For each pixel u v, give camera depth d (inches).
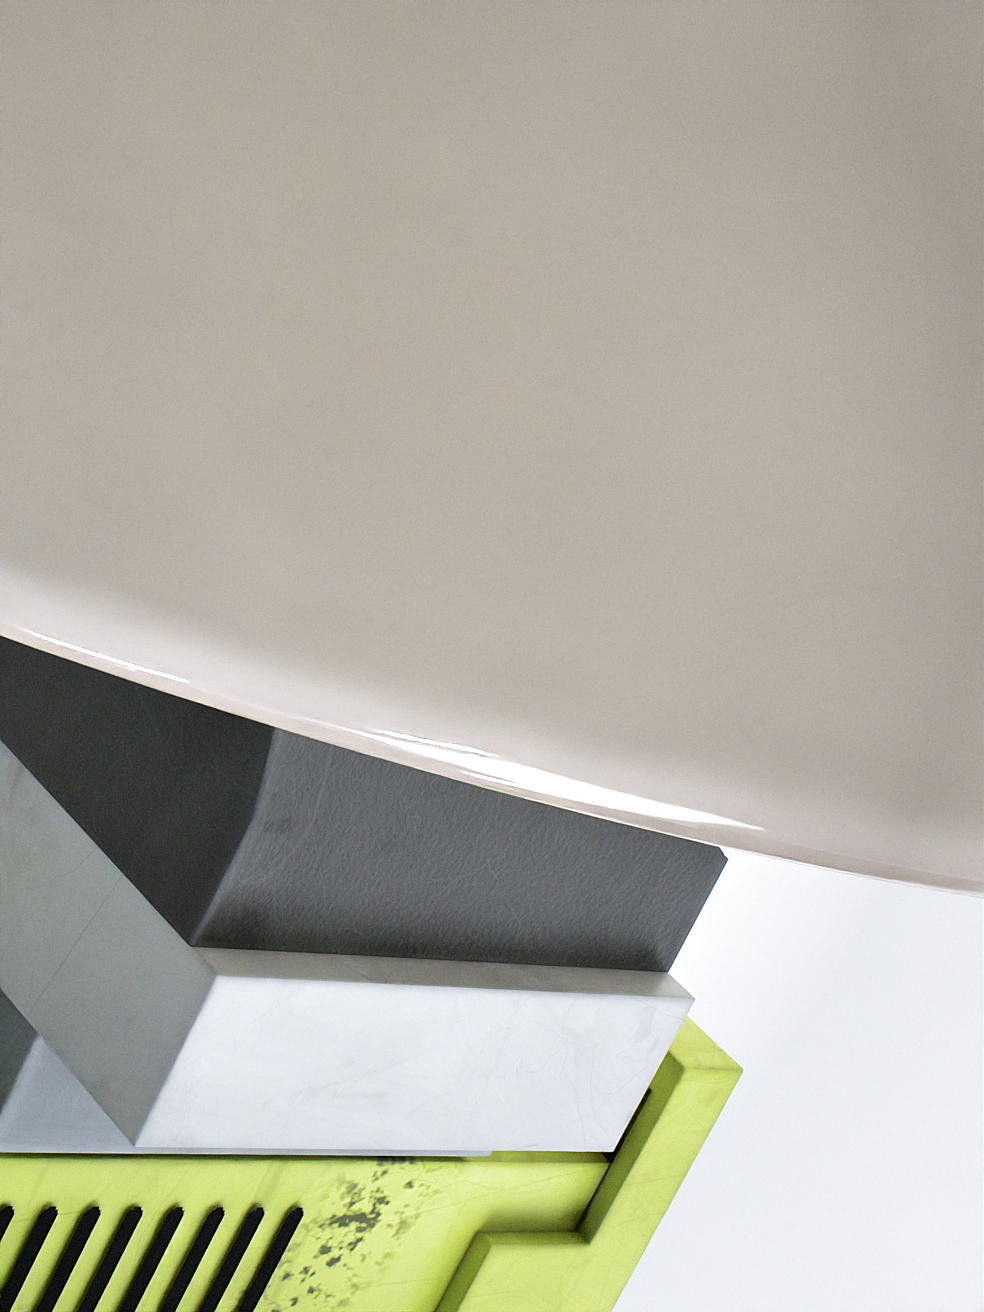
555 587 4.33
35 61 4.45
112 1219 8.62
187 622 4.37
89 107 4.41
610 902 8.41
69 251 4.42
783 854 4.46
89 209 4.41
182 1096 7.83
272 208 4.34
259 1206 8.88
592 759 4.36
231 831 7.70
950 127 4.32
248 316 4.35
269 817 7.68
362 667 4.34
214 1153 8.63
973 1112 38.91
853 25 4.29
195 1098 7.85
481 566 4.33
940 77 4.31
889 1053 40.01
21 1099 8.19
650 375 4.31
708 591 4.34
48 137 4.43
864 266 4.32
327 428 4.34
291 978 7.82
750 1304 41.14
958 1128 39.05
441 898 8.10
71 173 4.42
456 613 4.33
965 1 4.30
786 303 4.31
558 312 4.30
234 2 4.36
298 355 4.34
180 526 4.37
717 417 4.32
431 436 4.32
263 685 4.38
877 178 4.31
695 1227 42.03
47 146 4.43
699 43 4.28
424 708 4.35
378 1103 8.18
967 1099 39.01
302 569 4.35
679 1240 42.21
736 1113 41.77
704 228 4.30
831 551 4.36
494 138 4.30
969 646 4.43
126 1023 7.89
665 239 4.30
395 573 4.33
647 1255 42.60
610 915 8.43
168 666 4.40
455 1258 9.39
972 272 4.35
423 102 4.31
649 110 4.28
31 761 8.24
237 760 7.71
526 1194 9.41
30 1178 8.40
